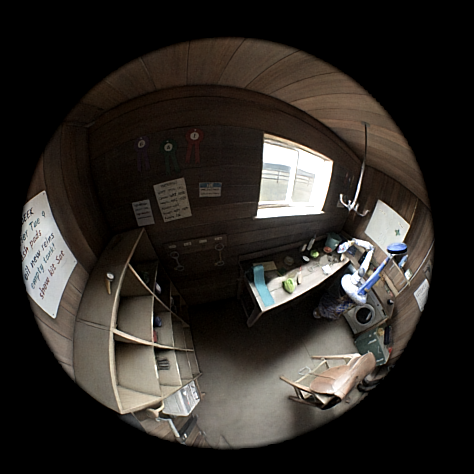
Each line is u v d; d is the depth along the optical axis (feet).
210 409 1.289
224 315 5.206
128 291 1.945
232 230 3.309
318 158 2.836
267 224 3.525
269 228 3.659
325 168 2.955
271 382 2.346
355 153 2.153
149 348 1.283
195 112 1.283
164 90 0.679
